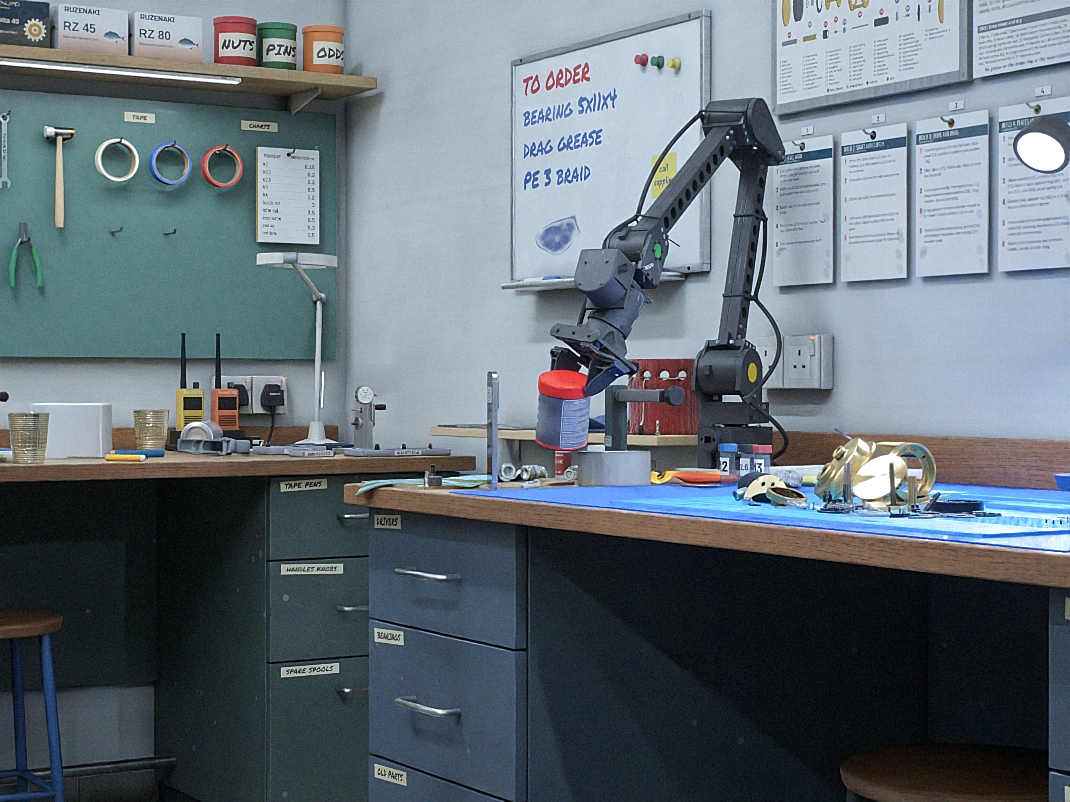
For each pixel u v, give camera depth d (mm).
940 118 2899
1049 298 2762
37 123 4231
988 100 2860
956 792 2217
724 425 3137
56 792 3801
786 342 3199
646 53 3568
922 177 2962
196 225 4418
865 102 3086
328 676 3933
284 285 4528
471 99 4132
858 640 2865
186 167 4378
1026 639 2765
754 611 2768
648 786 2678
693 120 3103
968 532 1893
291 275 4537
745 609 2760
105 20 4154
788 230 3230
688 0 3481
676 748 2702
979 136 2860
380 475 3989
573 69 3774
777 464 3202
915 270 2992
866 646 2873
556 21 3849
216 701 4095
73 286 4274
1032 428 2790
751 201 3168
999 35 2826
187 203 4406
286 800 3888
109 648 4324
